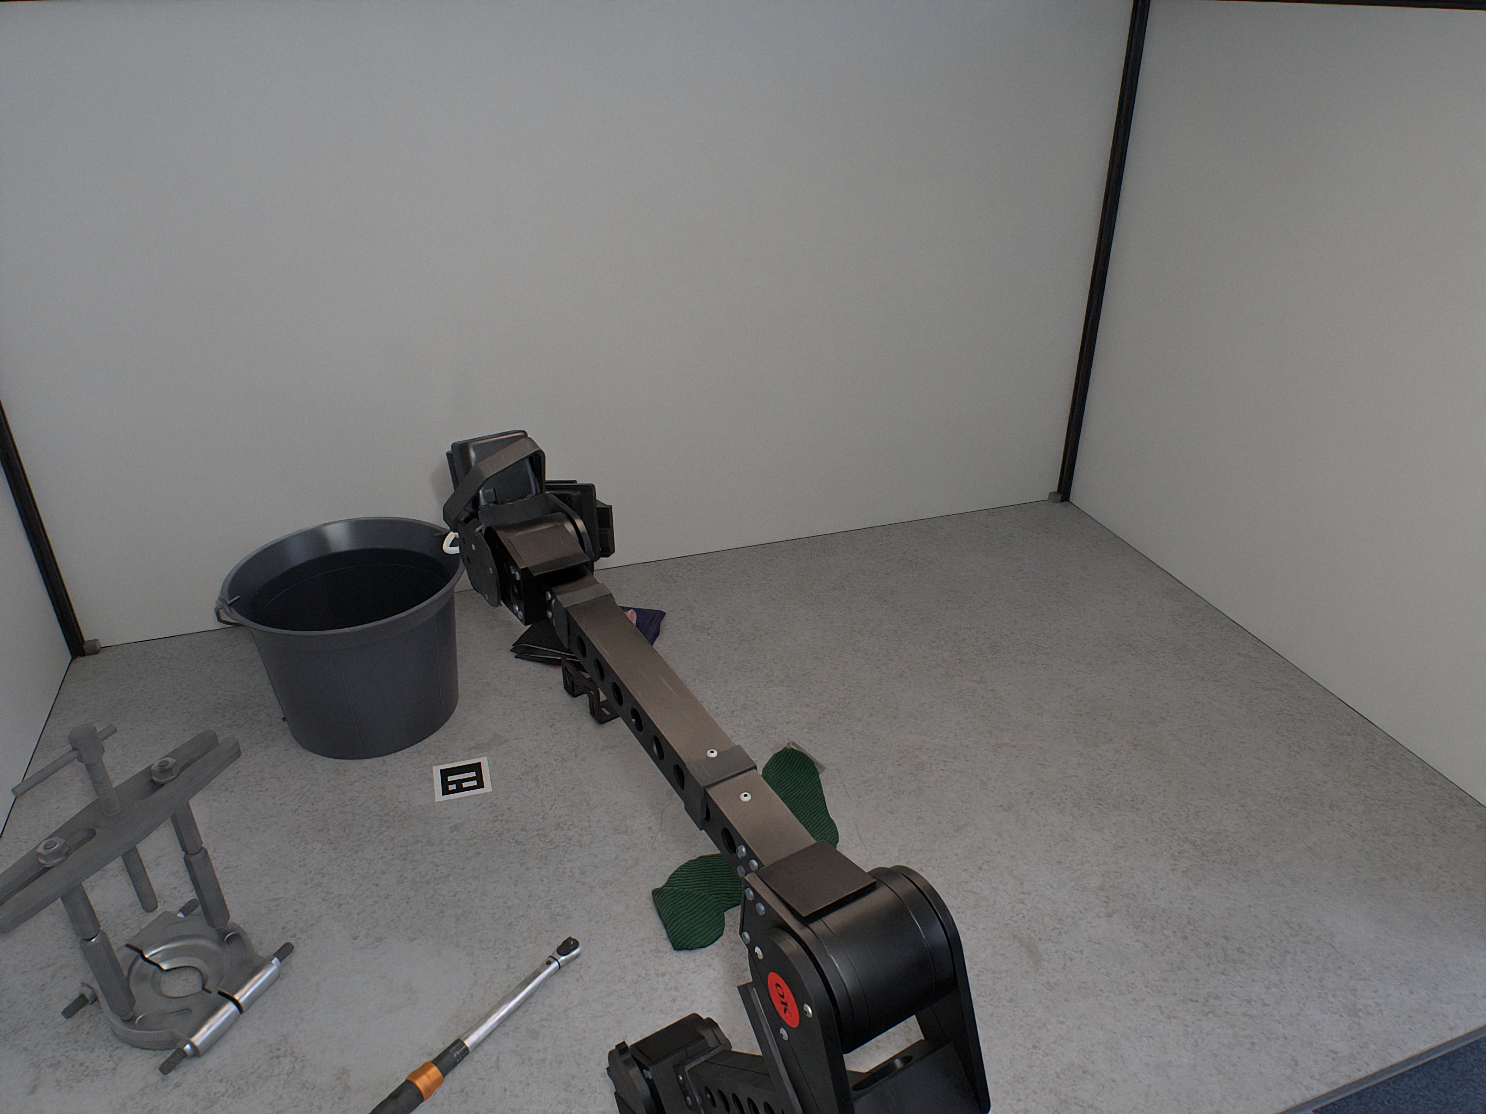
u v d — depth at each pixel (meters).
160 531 1.541
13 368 1.374
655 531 1.820
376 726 1.341
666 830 1.256
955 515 2.014
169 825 1.252
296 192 1.391
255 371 1.481
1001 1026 1.016
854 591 1.759
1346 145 1.341
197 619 1.623
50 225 1.313
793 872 0.498
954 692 1.507
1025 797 1.310
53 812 1.267
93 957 0.926
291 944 1.075
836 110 1.579
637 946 1.102
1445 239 1.230
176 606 1.602
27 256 1.320
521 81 1.419
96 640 1.577
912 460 1.928
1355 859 1.212
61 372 1.397
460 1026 1.012
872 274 1.727
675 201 1.565
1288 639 1.572
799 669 1.556
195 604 1.610
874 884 0.486
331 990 1.047
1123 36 1.673
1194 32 1.562
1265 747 1.397
